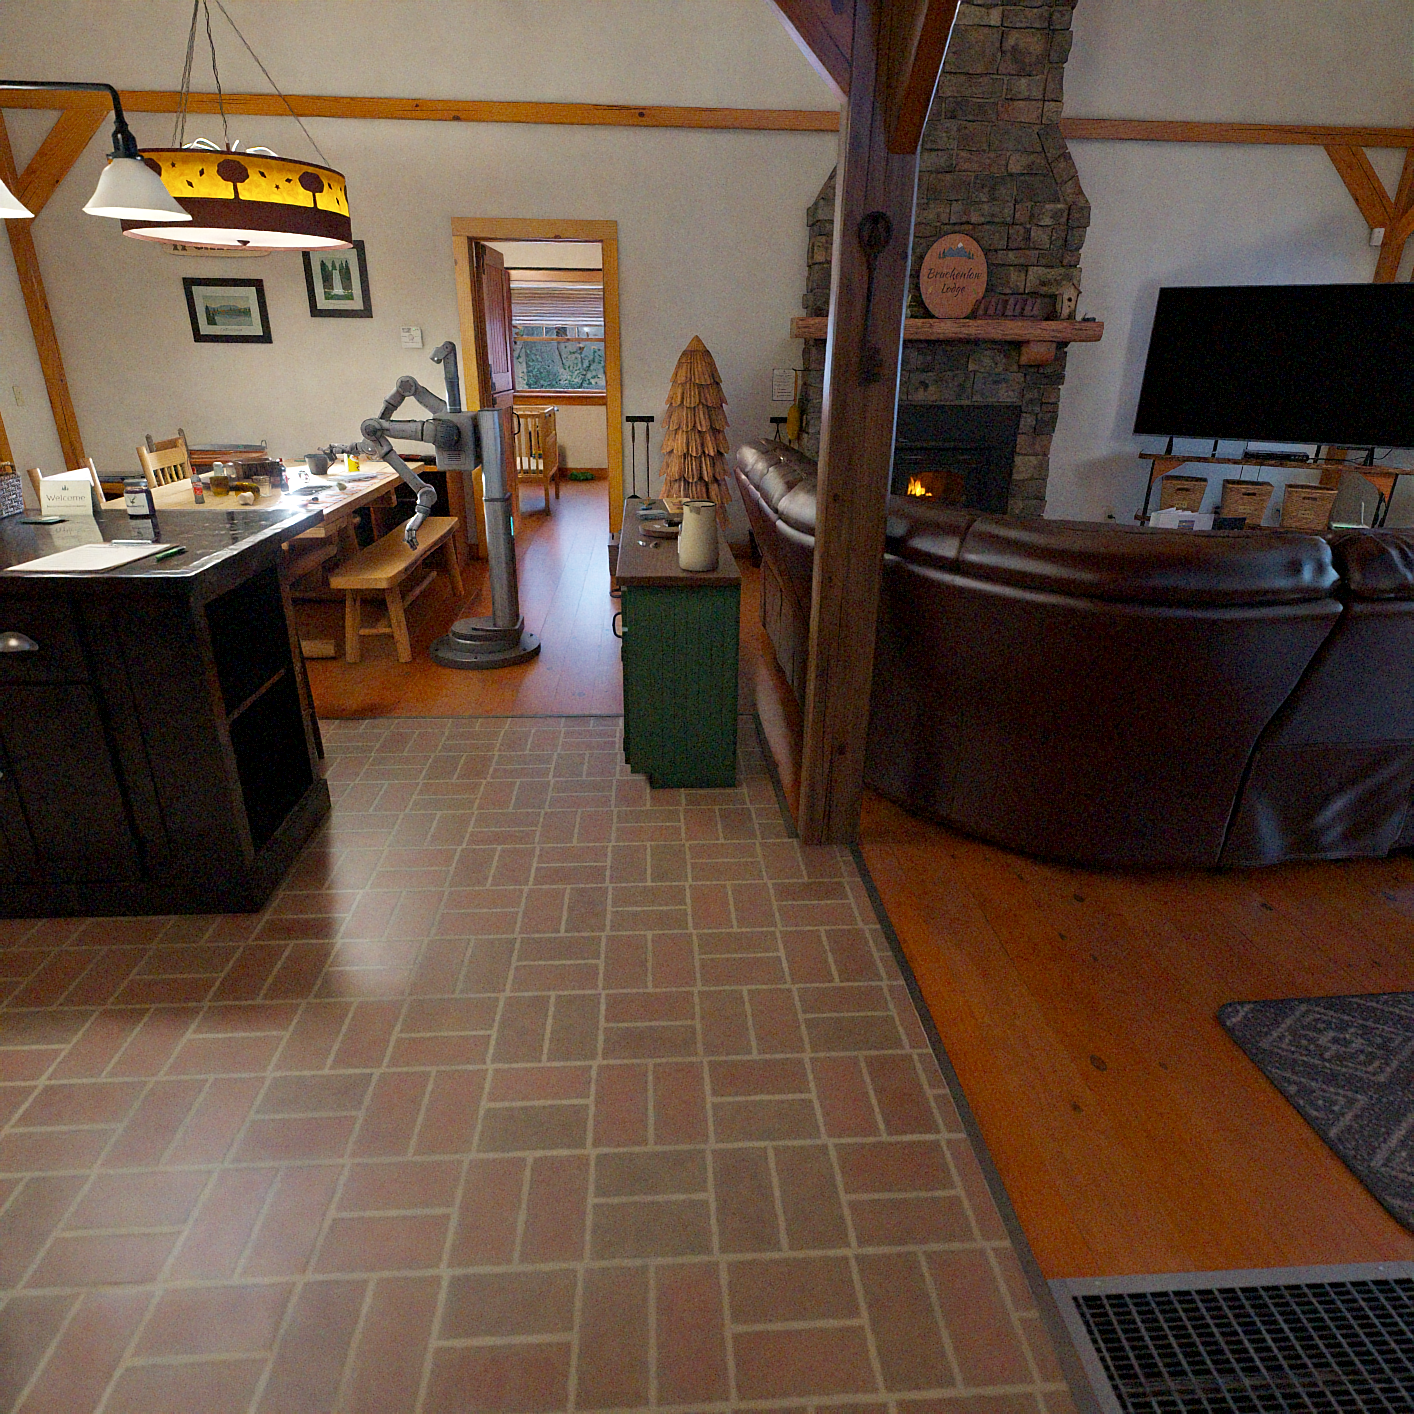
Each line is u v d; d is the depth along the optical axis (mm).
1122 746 2383
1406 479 5944
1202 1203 1617
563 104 5387
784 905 2467
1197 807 2460
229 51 5226
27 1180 1631
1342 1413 1296
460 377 5970
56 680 2142
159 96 5250
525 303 9784
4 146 5281
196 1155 1685
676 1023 2031
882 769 2904
